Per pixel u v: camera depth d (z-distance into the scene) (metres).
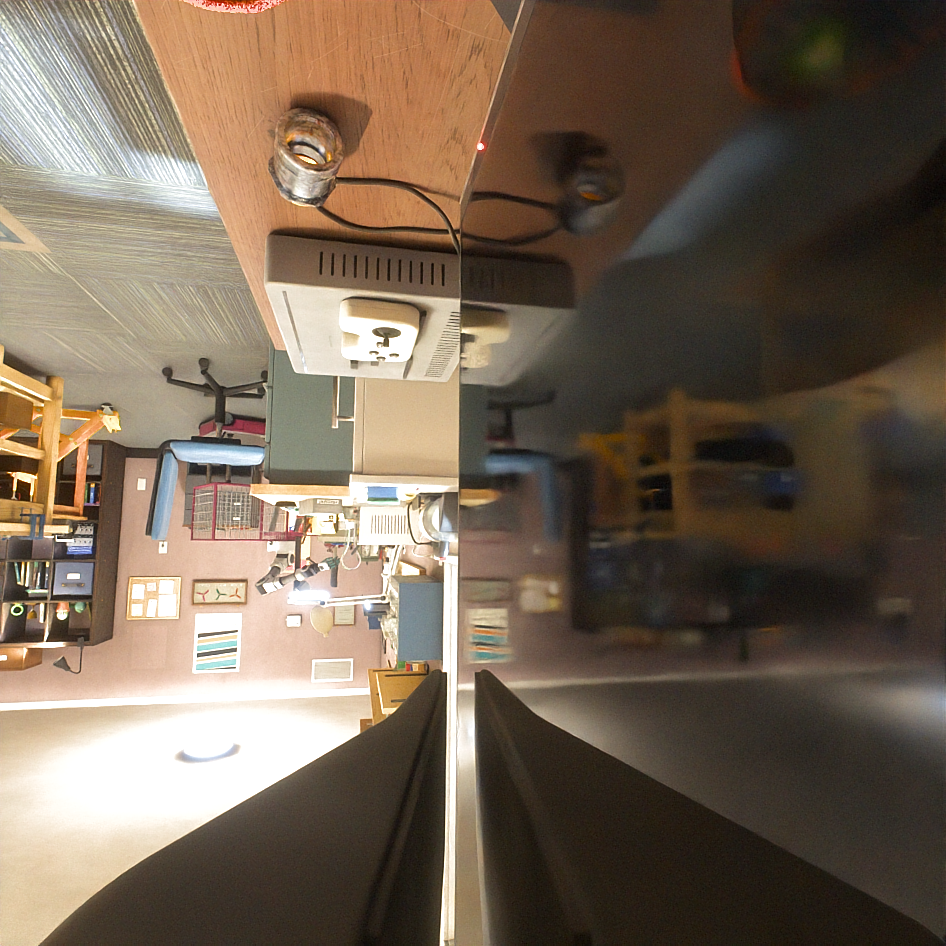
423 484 1.127
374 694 2.900
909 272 0.079
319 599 2.587
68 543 5.054
